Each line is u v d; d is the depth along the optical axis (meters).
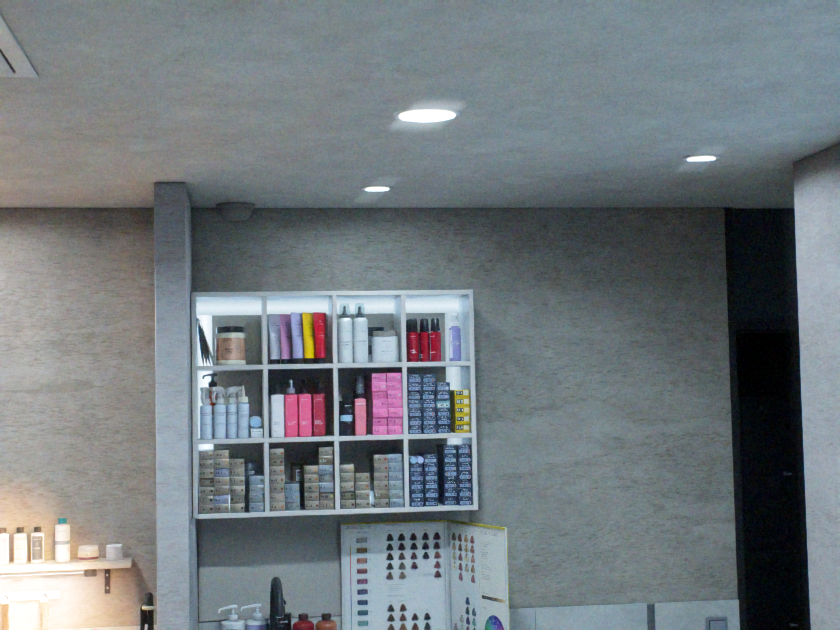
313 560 4.948
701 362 5.208
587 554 5.100
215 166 4.094
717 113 3.459
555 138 3.751
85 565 4.730
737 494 5.193
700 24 2.610
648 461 5.155
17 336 4.861
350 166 4.141
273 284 4.999
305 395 4.735
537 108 3.349
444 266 5.092
